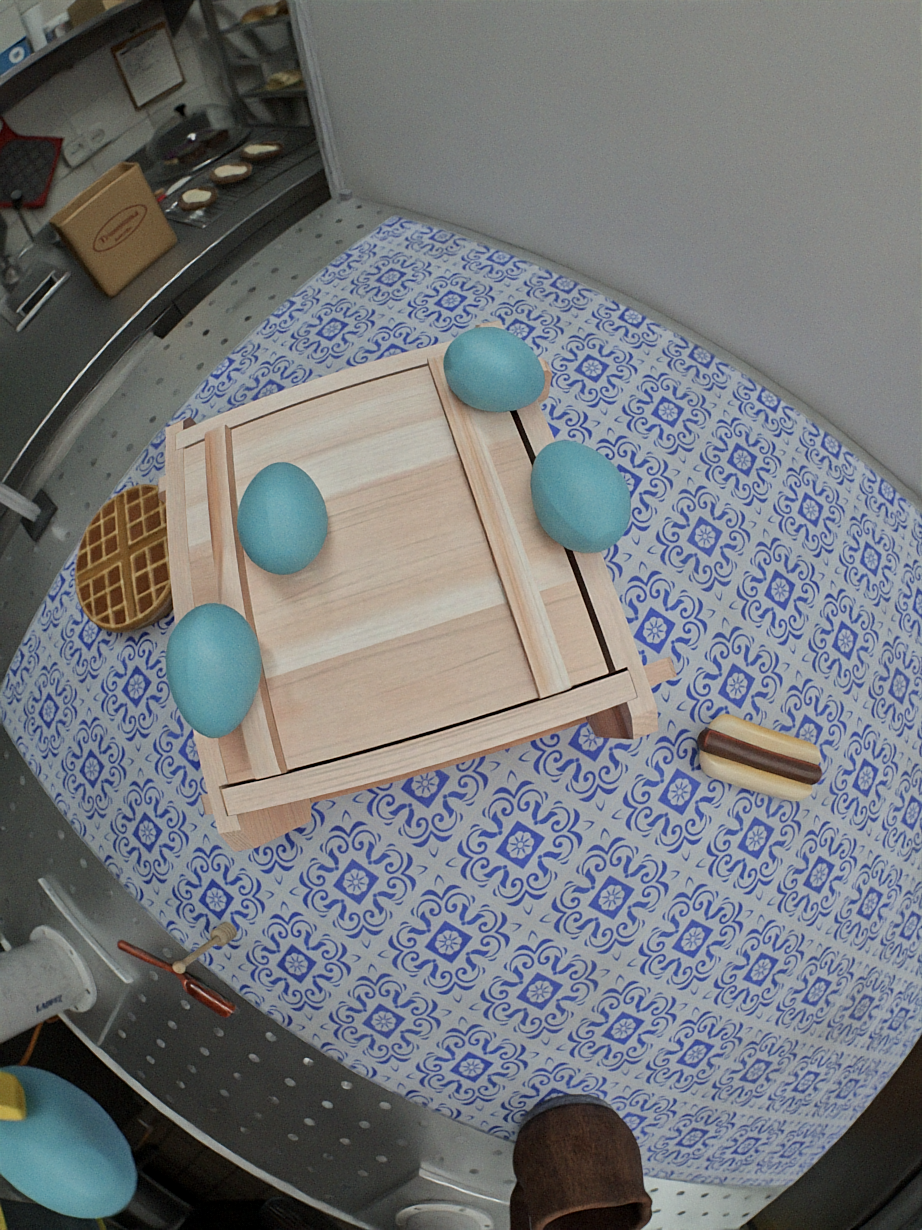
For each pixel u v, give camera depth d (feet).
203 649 0.776
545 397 1.502
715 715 1.534
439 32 1.052
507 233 2.011
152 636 1.564
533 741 1.510
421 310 1.933
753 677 1.566
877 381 1.501
